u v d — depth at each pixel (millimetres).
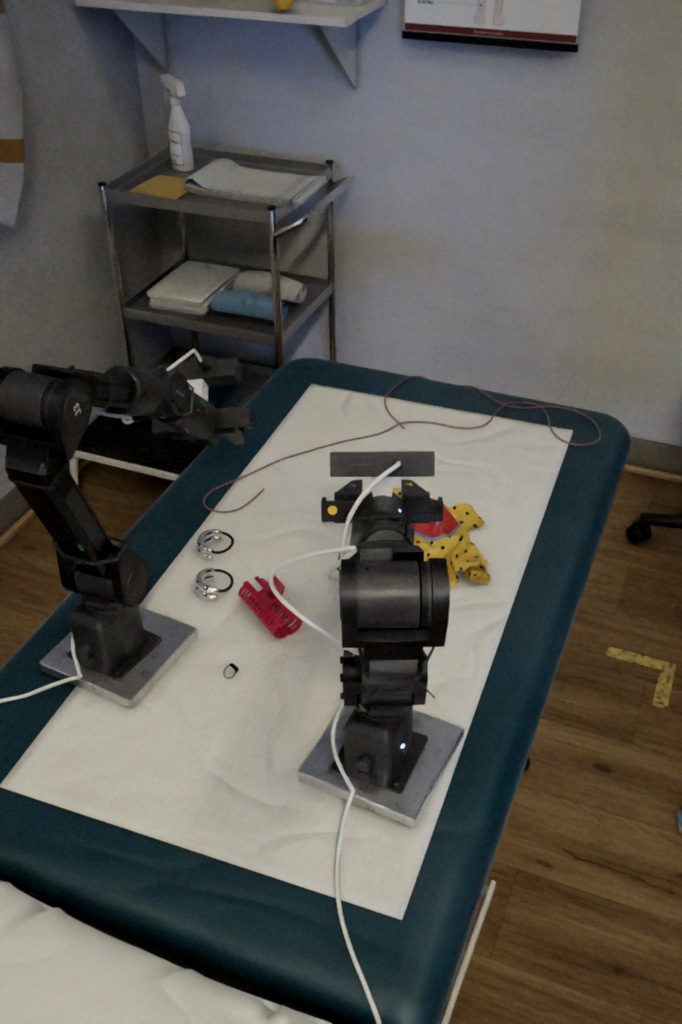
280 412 1857
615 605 2488
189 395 1324
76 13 2536
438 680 1320
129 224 2960
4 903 976
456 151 2615
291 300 2795
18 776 1207
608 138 2453
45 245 2626
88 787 1193
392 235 2820
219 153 2804
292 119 2737
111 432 2749
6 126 2214
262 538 1558
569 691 2266
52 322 2726
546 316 2782
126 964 922
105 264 2894
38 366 1089
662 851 1938
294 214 2900
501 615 1418
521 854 1937
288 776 1201
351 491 1258
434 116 2585
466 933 1074
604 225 2578
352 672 1075
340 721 1243
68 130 2609
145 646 1345
